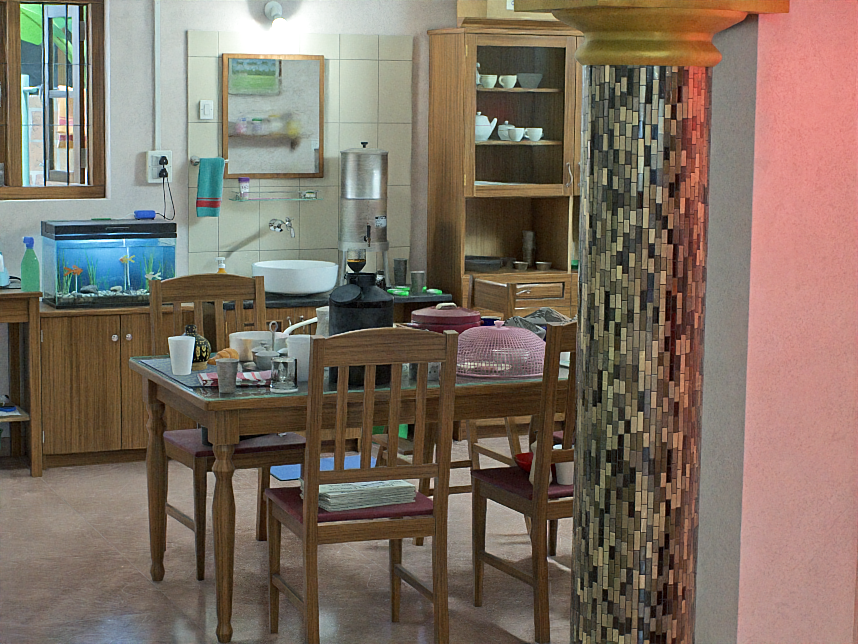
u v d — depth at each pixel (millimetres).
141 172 8298
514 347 6094
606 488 3629
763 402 3733
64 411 7888
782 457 3769
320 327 5870
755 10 3513
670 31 3495
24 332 8127
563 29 8584
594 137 3579
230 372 5400
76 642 5457
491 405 5754
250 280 6612
